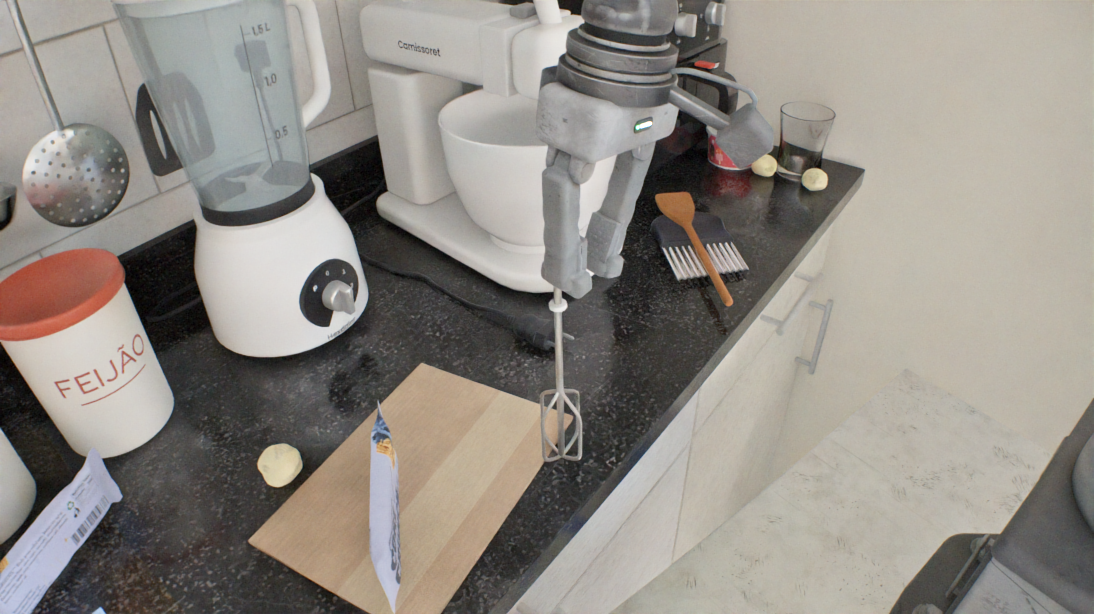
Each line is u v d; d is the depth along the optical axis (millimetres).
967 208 948
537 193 689
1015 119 846
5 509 501
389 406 625
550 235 415
